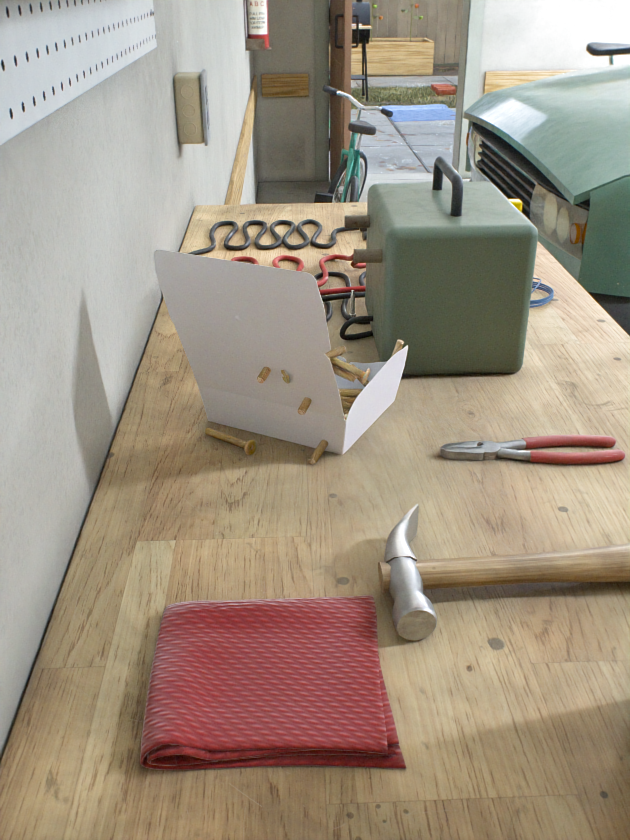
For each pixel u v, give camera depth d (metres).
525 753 0.486
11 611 0.519
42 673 0.545
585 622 0.583
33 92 0.518
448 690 0.529
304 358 0.716
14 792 0.466
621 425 0.834
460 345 0.915
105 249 0.817
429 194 0.980
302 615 0.580
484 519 0.693
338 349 0.755
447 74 11.733
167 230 1.254
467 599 0.606
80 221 0.720
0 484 0.505
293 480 0.749
